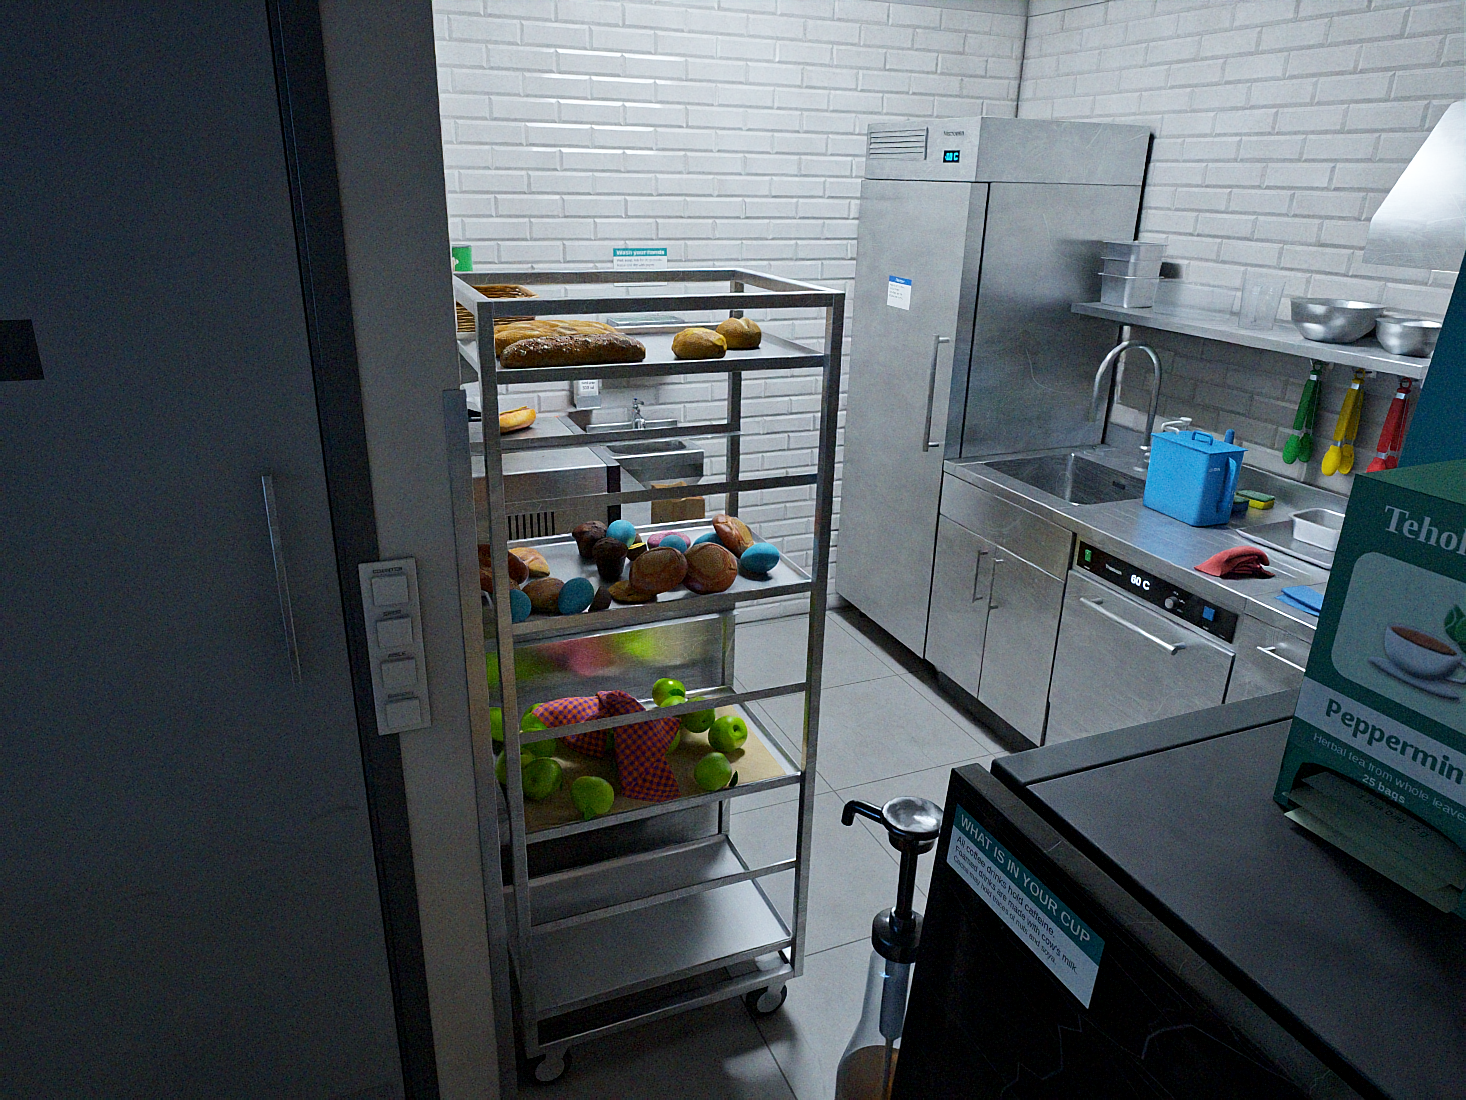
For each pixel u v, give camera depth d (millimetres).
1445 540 404
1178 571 2514
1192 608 2503
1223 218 3106
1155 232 3364
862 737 3409
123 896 1516
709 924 2268
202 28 1192
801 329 3882
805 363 1737
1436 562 409
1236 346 3117
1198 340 3249
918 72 3713
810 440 4067
